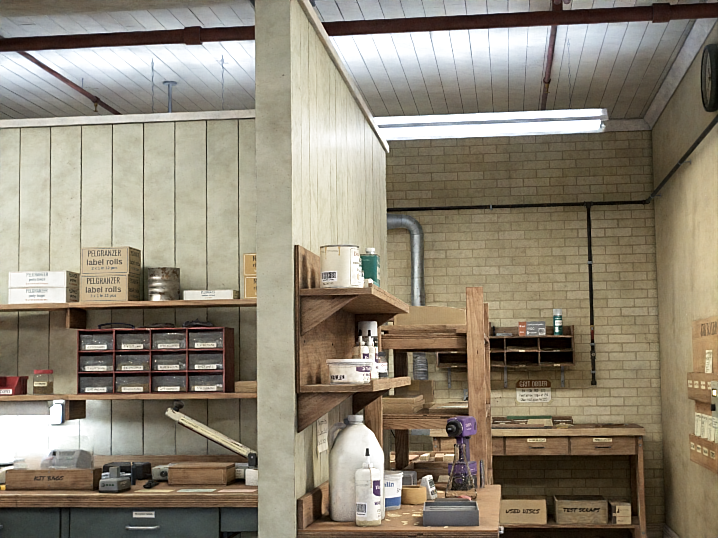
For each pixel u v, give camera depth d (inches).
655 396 353.85
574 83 314.88
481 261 363.48
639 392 354.51
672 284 323.31
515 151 365.00
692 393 278.69
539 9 248.25
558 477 355.35
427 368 351.09
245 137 194.89
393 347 176.74
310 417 126.03
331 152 156.54
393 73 300.63
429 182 367.46
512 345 359.92
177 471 173.14
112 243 196.18
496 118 269.49
